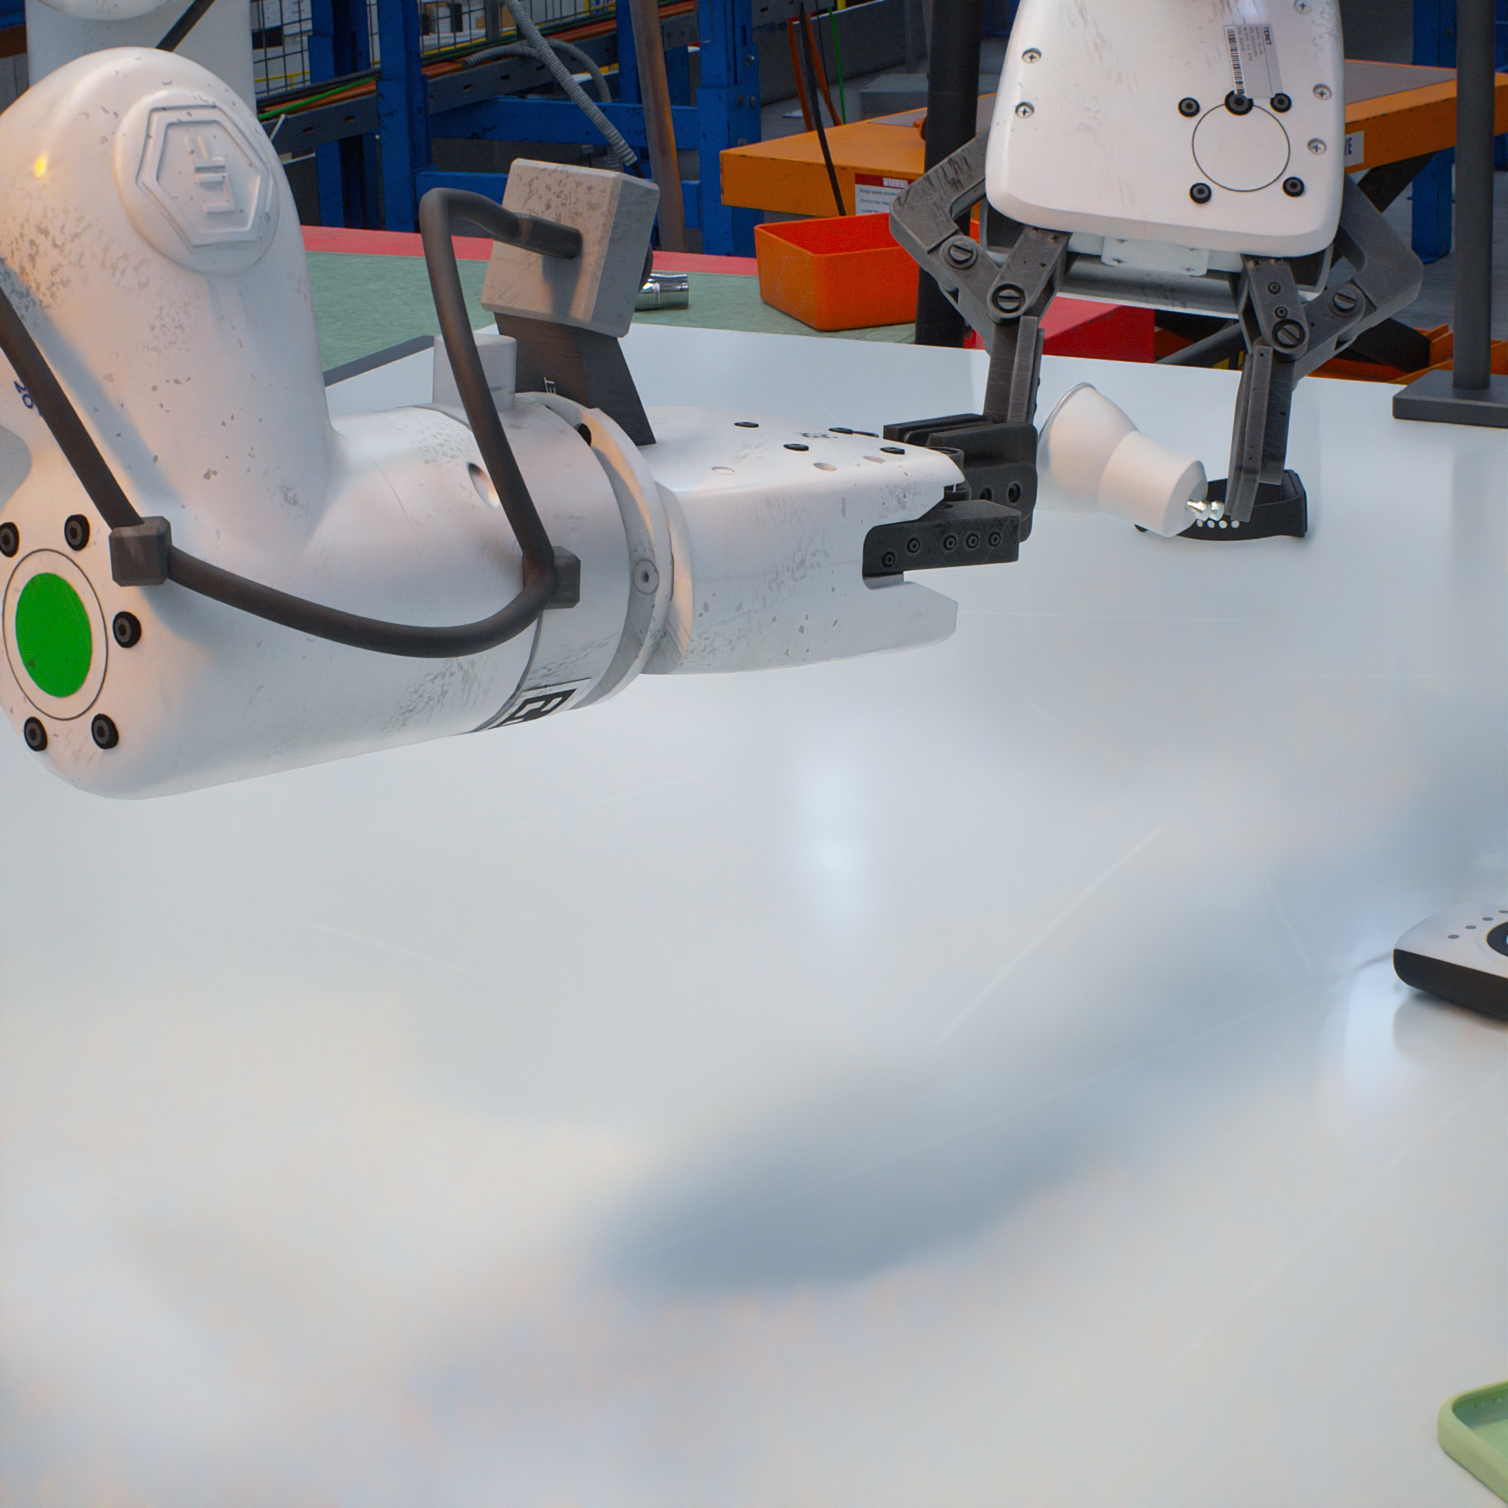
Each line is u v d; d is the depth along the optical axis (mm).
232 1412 836
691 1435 819
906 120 3861
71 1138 986
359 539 760
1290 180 1003
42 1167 968
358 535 760
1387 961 1071
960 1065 1011
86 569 735
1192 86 1011
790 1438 816
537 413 821
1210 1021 1034
